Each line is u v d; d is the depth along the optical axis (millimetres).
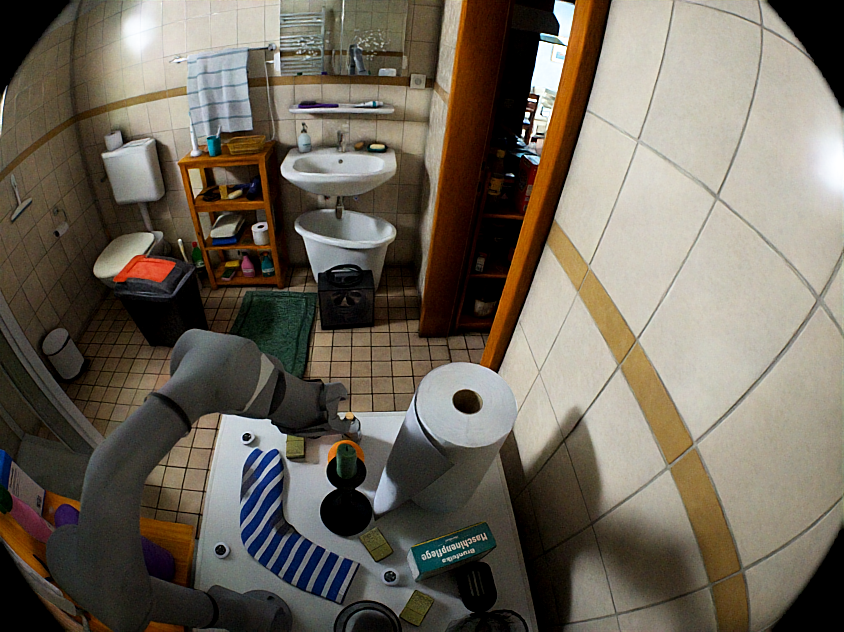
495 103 1305
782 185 206
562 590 542
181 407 252
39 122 1156
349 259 2144
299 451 703
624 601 376
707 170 295
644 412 406
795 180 190
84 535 143
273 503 624
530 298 753
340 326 2131
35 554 401
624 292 452
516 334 828
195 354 296
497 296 2122
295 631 466
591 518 495
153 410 232
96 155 1745
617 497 440
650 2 301
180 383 266
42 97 1085
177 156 1898
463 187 1542
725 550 243
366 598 526
